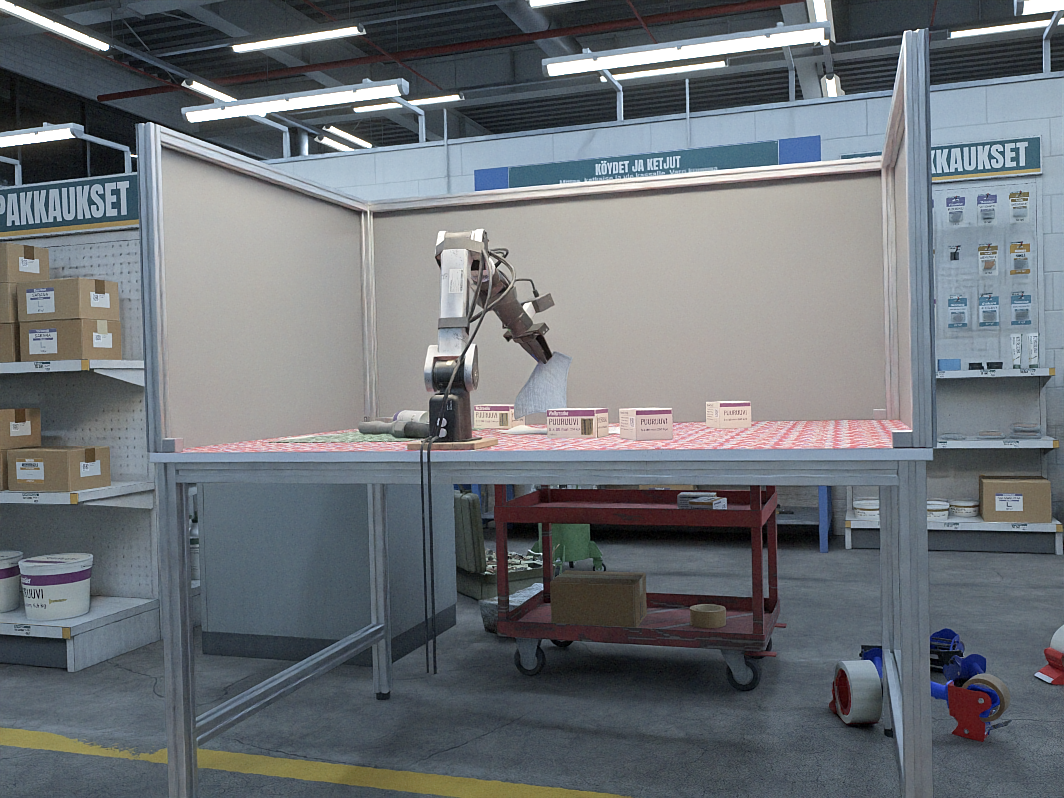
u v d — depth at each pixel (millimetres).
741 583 4373
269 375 2427
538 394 2286
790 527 5683
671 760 2378
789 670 3073
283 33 10046
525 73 14396
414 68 14889
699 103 17588
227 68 14926
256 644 3376
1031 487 4877
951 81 16637
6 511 3875
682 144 5821
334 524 3269
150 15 12735
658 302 2680
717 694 2861
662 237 2673
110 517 3718
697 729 2582
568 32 11563
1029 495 4881
